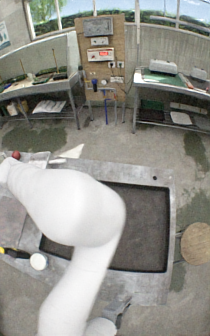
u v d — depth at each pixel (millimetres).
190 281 946
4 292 852
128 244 547
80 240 132
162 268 469
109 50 1302
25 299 858
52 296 125
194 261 638
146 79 1479
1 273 996
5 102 2564
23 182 213
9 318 633
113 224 160
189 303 793
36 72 2095
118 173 761
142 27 1322
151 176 739
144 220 605
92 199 136
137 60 1752
